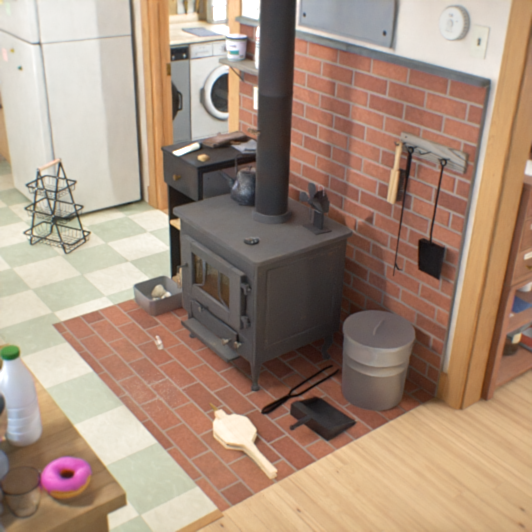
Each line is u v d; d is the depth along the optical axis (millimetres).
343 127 3374
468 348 3131
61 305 3977
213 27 6278
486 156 2795
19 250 4540
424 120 2977
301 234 3226
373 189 3323
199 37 5861
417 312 3309
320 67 3393
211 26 6318
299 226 3301
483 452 3046
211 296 3370
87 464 1585
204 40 5894
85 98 4679
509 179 2786
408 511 2745
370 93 3183
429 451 3041
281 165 3208
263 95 3071
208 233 3219
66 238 4649
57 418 1763
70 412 3188
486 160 2800
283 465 2941
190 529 2632
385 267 3401
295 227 3290
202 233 3319
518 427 3195
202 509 2721
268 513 2714
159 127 4883
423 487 2858
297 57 3502
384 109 3138
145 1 4526
